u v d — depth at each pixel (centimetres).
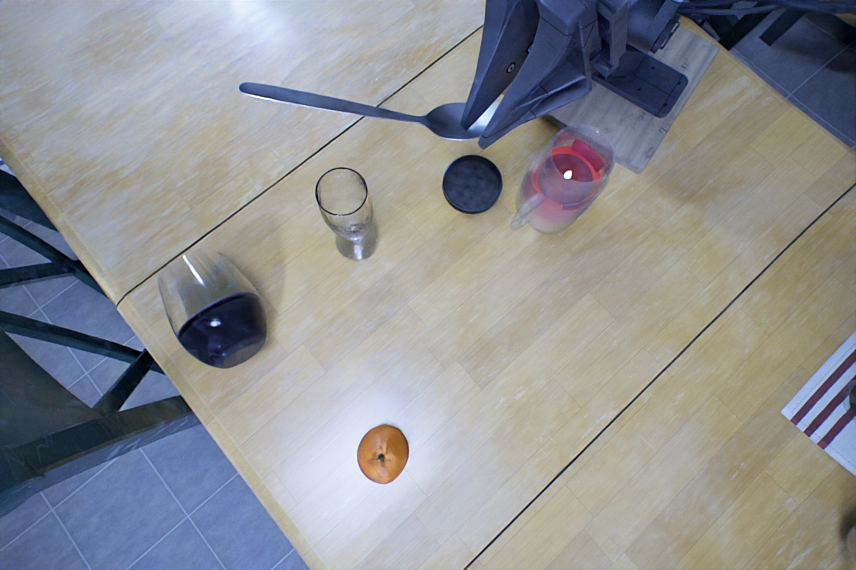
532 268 65.7
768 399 61.9
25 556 125.8
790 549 58.0
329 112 71.0
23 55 72.7
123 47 73.3
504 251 66.2
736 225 67.4
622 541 57.9
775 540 58.1
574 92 34.5
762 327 64.1
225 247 66.0
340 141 70.0
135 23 74.3
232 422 60.7
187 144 69.6
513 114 34.5
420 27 74.6
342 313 64.0
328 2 75.5
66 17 74.3
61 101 71.0
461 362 62.6
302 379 62.0
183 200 67.6
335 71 72.6
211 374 62.0
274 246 66.1
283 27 74.4
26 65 72.3
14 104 70.8
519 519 58.3
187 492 129.2
